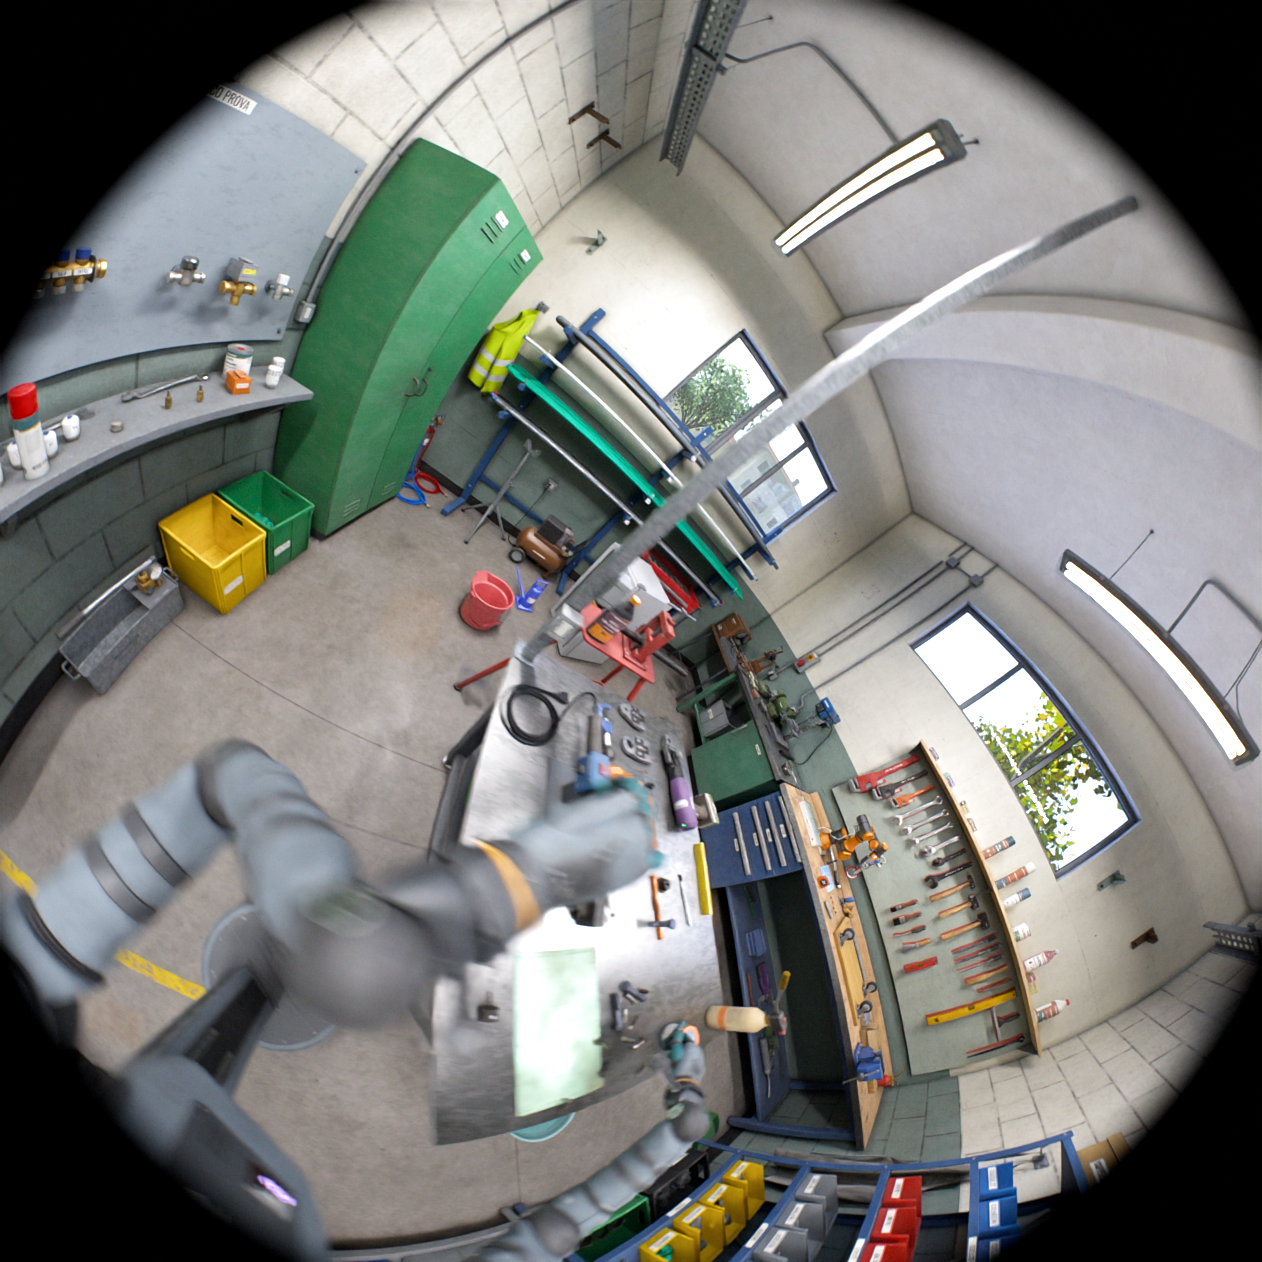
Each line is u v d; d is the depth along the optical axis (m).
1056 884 0.542
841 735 2.251
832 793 2.068
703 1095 0.185
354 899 0.067
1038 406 0.525
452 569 1.852
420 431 1.371
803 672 2.840
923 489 2.067
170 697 0.364
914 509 2.429
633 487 2.422
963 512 1.704
